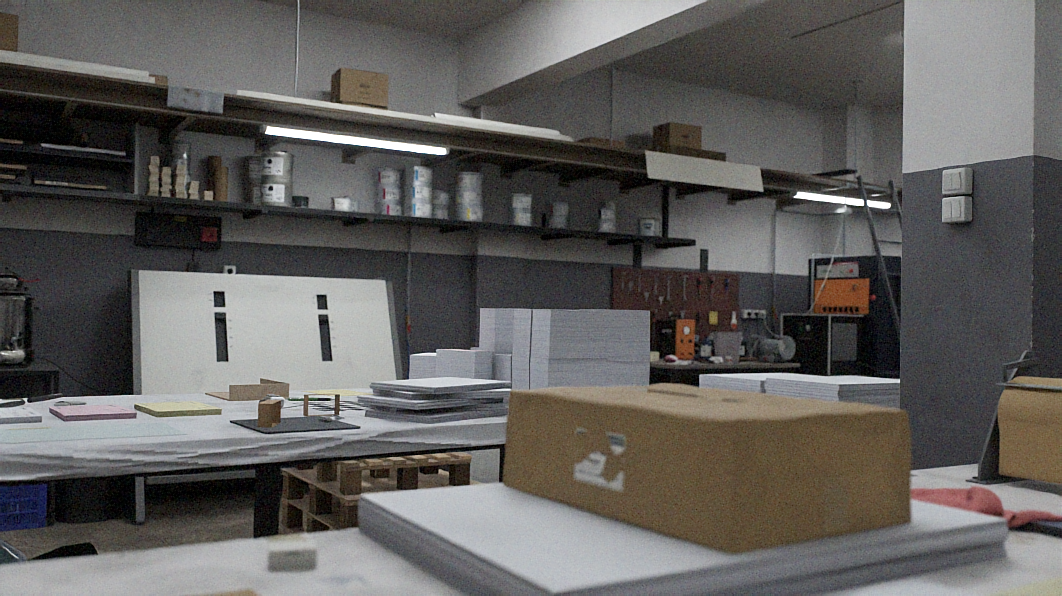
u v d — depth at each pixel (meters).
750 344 8.591
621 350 2.718
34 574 1.037
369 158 6.678
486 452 5.921
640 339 2.761
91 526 5.071
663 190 8.060
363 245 6.649
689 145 7.665
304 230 6.427
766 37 6.843
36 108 5.442
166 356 5.513
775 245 8.685
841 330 7.518
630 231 7.885
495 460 5.954
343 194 6.575
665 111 8.095
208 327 5.701
